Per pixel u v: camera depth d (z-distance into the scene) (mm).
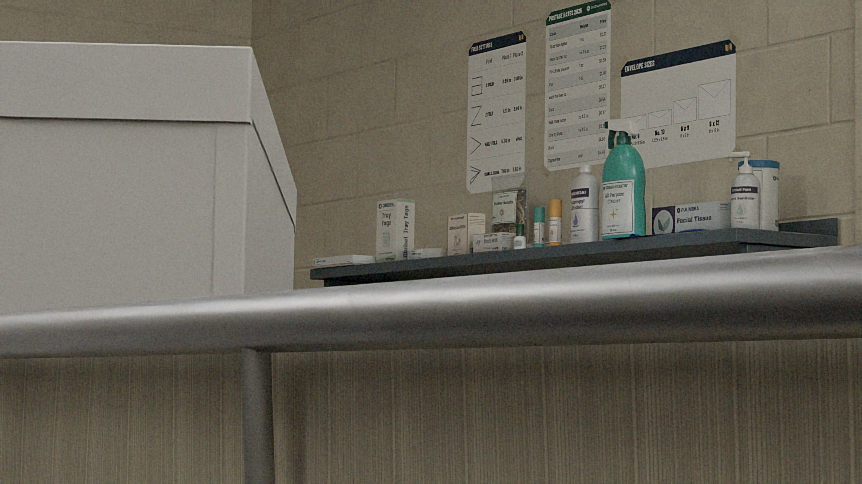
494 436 439
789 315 329
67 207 911
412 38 5720
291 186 1424
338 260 5390
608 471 404
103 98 913
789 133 4336
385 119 5822
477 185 5380
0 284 907
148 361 595
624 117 4842
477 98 5407
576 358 413
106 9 6317
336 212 6037
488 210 5328
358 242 5912
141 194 912
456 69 5508
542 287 390
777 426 362
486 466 441
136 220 911
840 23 4221
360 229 5907
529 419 427
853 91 4175
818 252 329
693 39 4637
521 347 430
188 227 912
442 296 420
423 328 426
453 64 5523
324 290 472
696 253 4350
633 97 4817
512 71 5270
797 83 4324
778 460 361
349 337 454
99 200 911
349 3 6049
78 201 911
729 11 4533
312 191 6175
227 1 6564
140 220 911
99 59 914
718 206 4309
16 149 912
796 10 4341
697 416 381
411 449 468
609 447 403
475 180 5390
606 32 4926
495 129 5322
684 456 384
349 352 493
